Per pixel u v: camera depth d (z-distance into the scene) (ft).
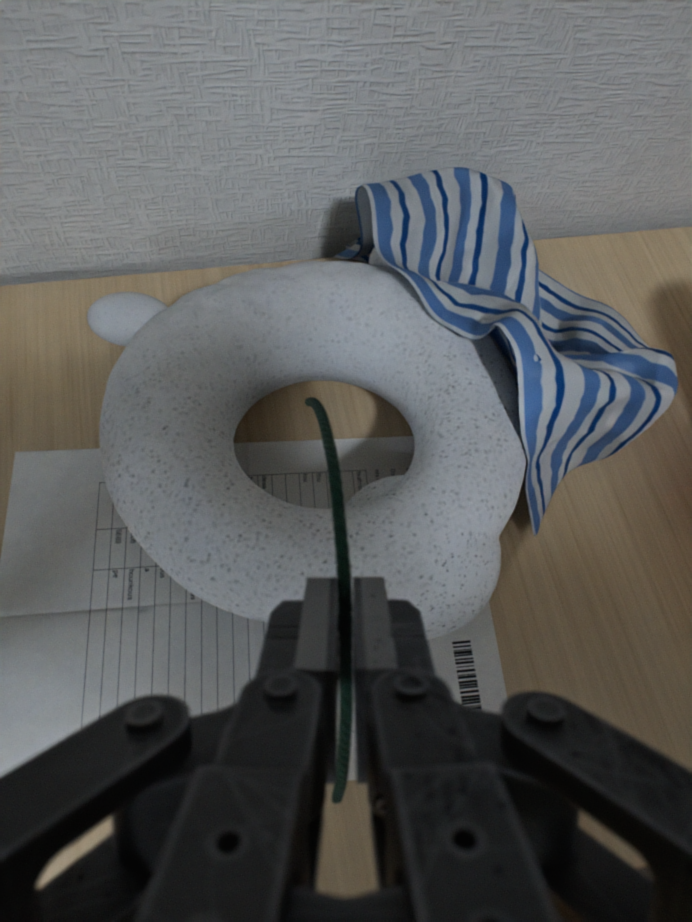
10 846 0.208
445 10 0.900
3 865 0.204
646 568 1.060
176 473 0.783
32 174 1.000
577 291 1.310
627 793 0.230
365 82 0.977
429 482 0.816
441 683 0.297
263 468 1.054
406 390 0.959
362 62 0.946
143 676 0.895
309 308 0.964
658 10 0.972
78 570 0.947
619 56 1.032
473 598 0.803
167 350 0.874
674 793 0.230
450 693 0.290
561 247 1.360
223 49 0.883
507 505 0.841
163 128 0.975
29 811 0.223
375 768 0.290
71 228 1.115
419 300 0.964
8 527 0.962
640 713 0.957
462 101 1.047
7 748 0.838
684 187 1.371
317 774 0.290
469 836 0.195
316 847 0.280
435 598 0.782
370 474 1.073
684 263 1.384
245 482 0.818
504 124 1.109
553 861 0.268
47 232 1.111
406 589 0.766
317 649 0.333
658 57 1.050
